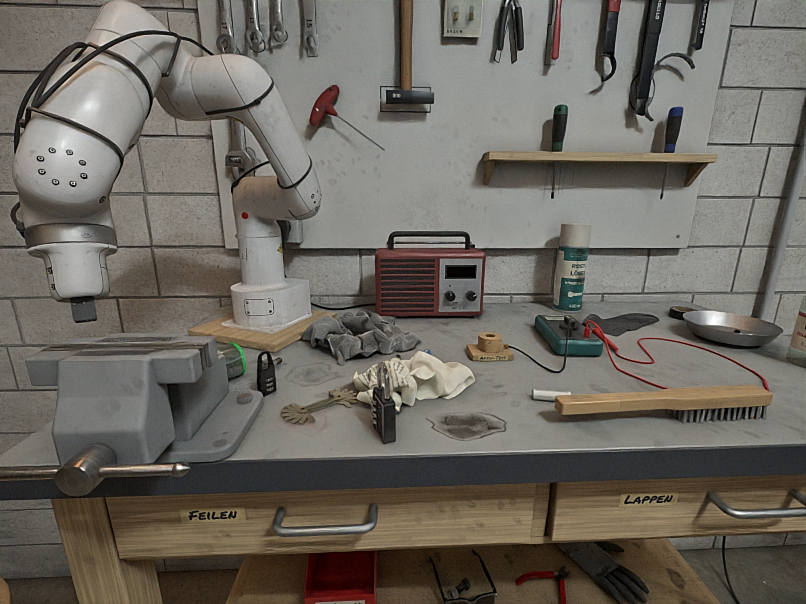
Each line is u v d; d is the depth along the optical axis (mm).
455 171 910
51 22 812
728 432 452
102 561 472
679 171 938
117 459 334
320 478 407
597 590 905
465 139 893
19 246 928
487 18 832
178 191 911
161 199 913
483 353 645
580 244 869
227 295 981
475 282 842
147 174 898
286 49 828
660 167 933
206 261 956
